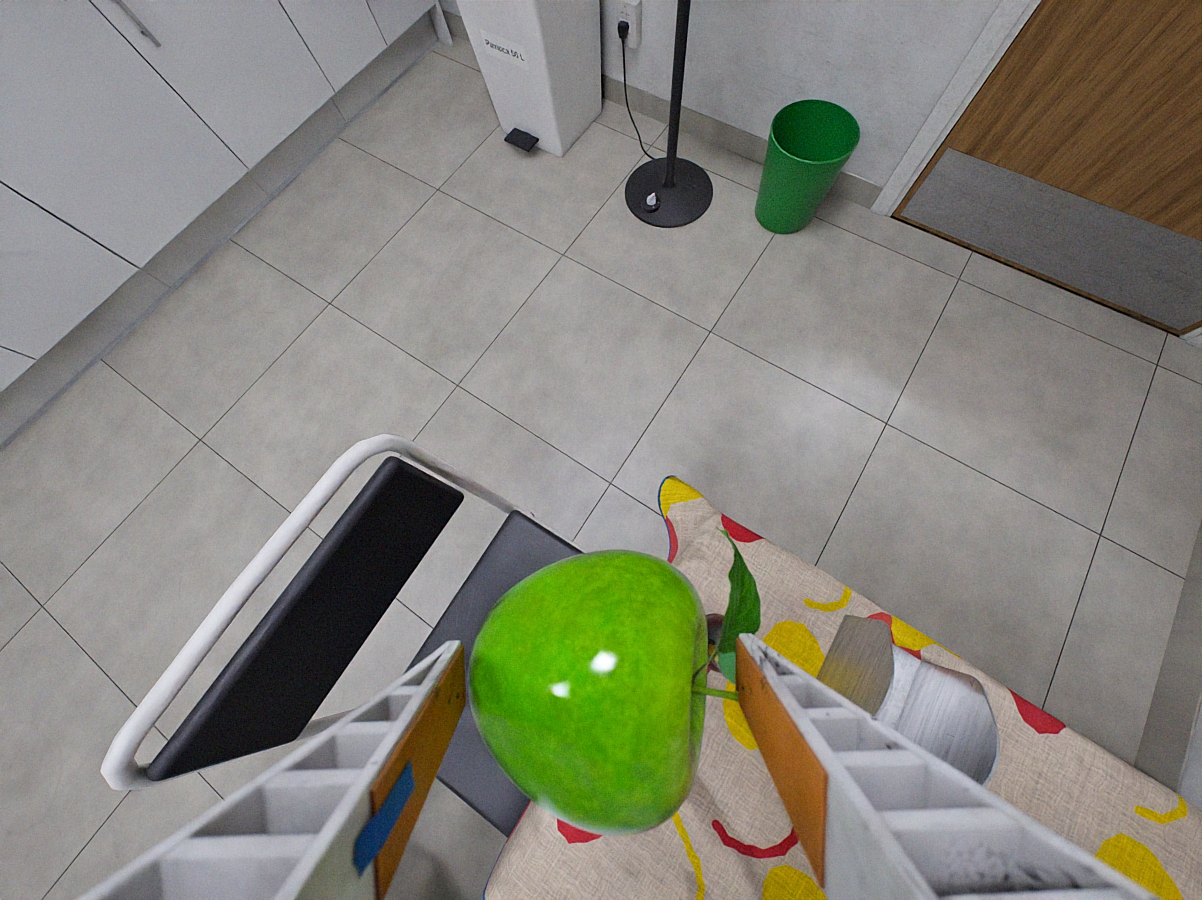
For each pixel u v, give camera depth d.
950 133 1.238
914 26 1.103
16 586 1.282
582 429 1.342
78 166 1.216
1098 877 0.063
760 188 1.455
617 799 0.106
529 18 1.260
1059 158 1.151
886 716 0.438
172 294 1.586
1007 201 1.294
